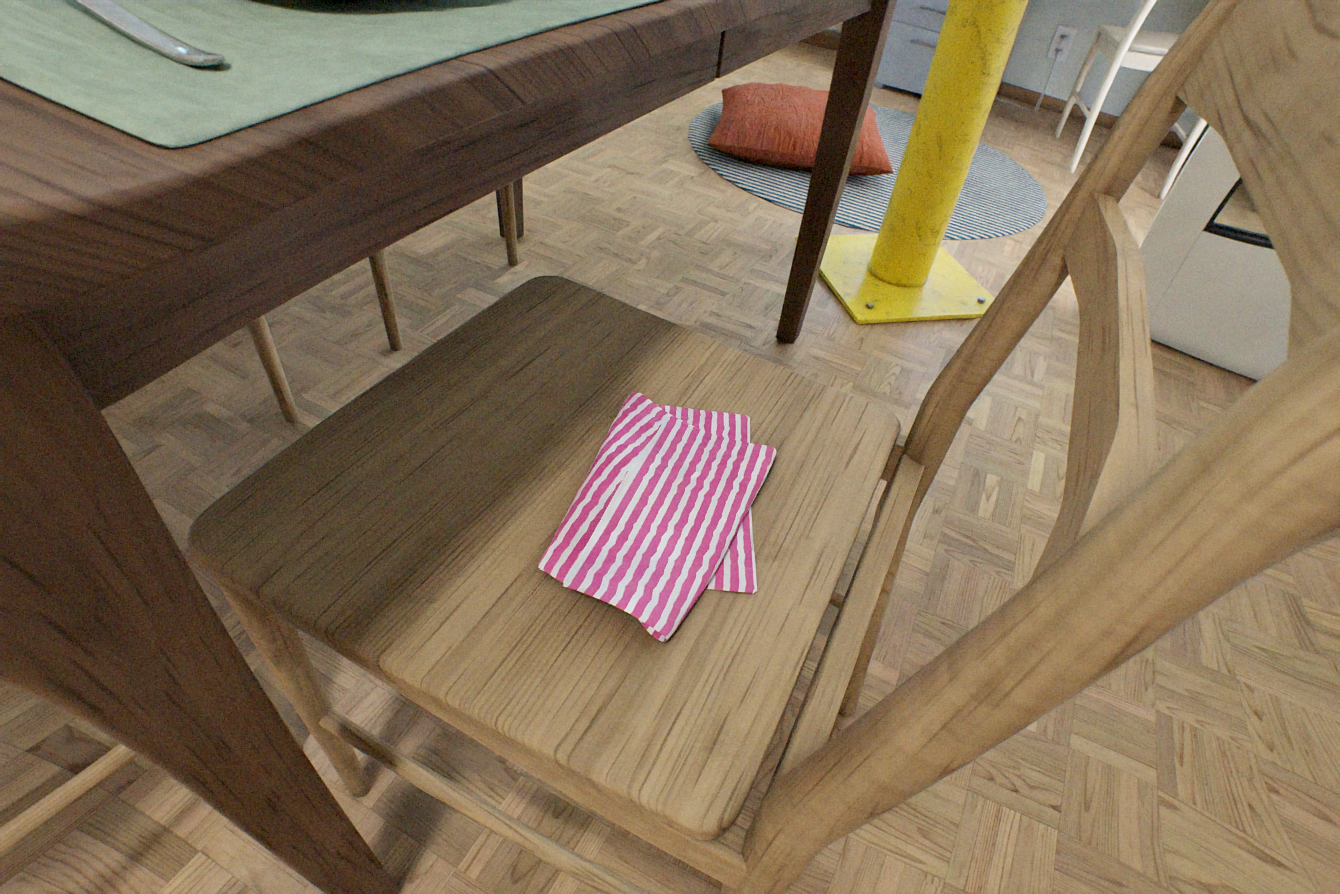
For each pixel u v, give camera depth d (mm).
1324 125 223
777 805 296
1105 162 398
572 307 668
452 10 320
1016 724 187
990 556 1100
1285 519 120
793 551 475
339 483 476
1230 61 322
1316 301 163
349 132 219
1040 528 1157
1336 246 178
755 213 1941
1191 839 797
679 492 478
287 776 415
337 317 1377
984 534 1134
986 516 1165
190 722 321
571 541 442
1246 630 1037
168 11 268
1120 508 154
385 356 1303
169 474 1036
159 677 294
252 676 353
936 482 1213
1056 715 903
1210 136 1376
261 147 193
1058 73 3114
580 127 471
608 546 429
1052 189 2379
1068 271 450
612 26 331
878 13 1030
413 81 243
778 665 410
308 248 311
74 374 216
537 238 1700
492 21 308
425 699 386
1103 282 351
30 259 155
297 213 298
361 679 841
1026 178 2406
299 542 436
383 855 698
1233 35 330
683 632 420
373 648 390
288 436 1125
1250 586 1107
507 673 389
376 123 227
